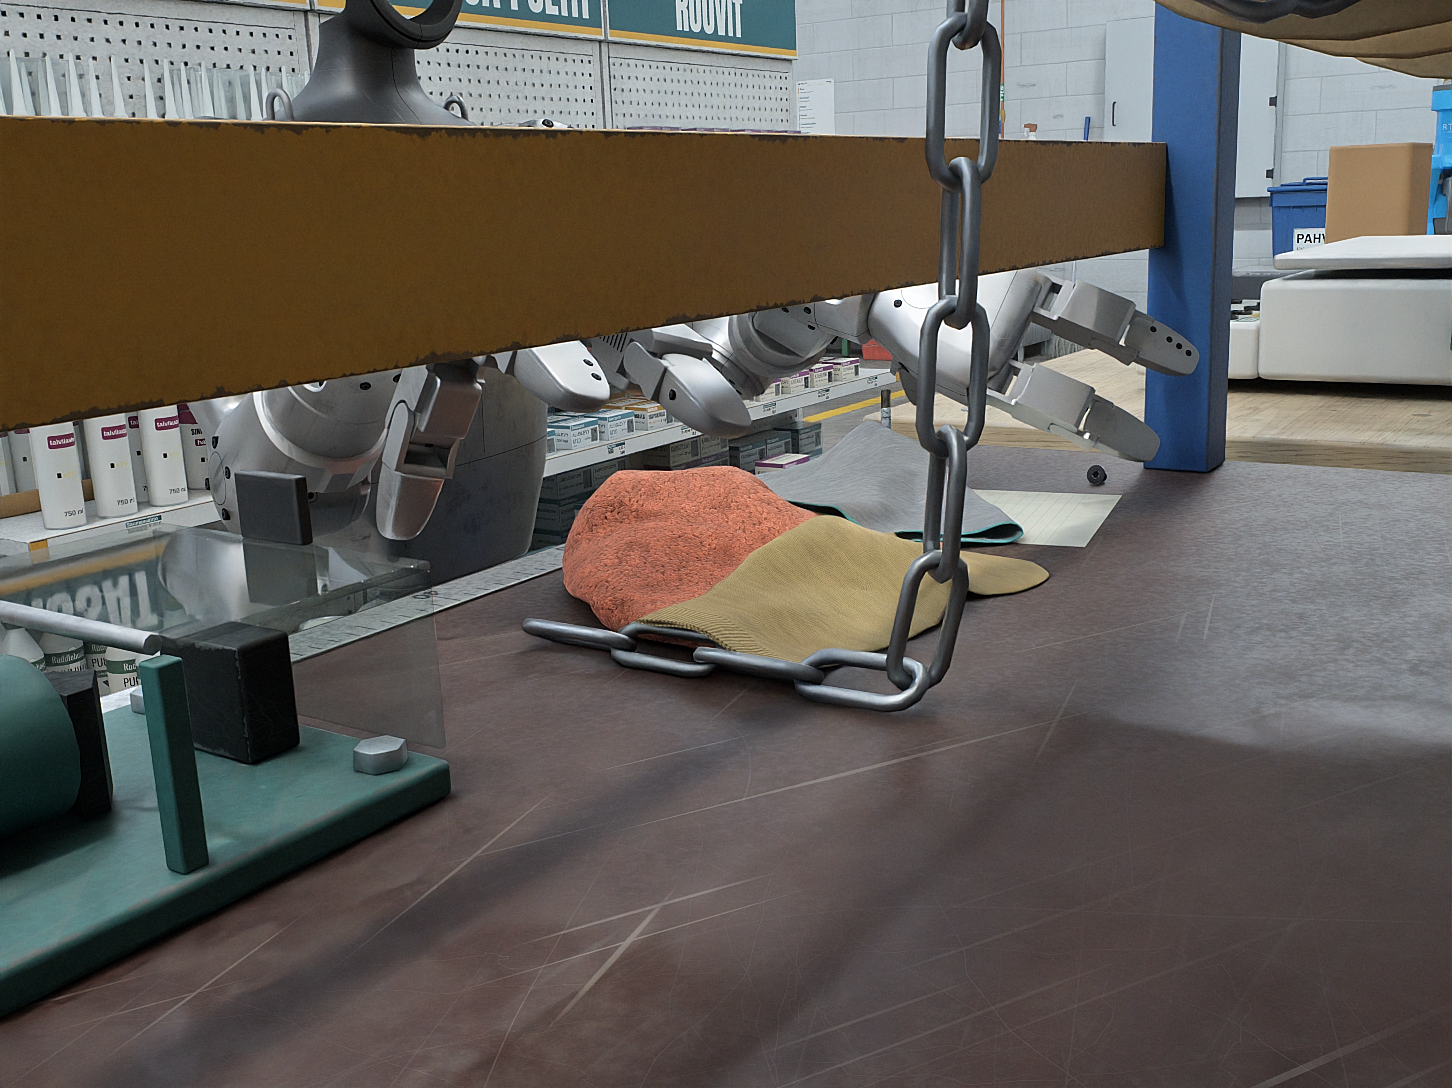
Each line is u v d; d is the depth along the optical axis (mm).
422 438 590
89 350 296
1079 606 613
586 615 630
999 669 537
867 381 4589
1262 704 491
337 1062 306
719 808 425
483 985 334
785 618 572
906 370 823
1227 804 414
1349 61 8066
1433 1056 292
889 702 489
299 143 335
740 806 426
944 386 805
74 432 2619
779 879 380
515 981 335
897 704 489
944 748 464
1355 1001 313
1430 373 1107
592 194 423
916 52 9465
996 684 521
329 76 897
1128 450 781
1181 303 863
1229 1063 293
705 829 411
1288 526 737
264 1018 324
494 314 394
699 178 466
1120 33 8556
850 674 538
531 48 3715
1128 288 9023
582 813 426
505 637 602
